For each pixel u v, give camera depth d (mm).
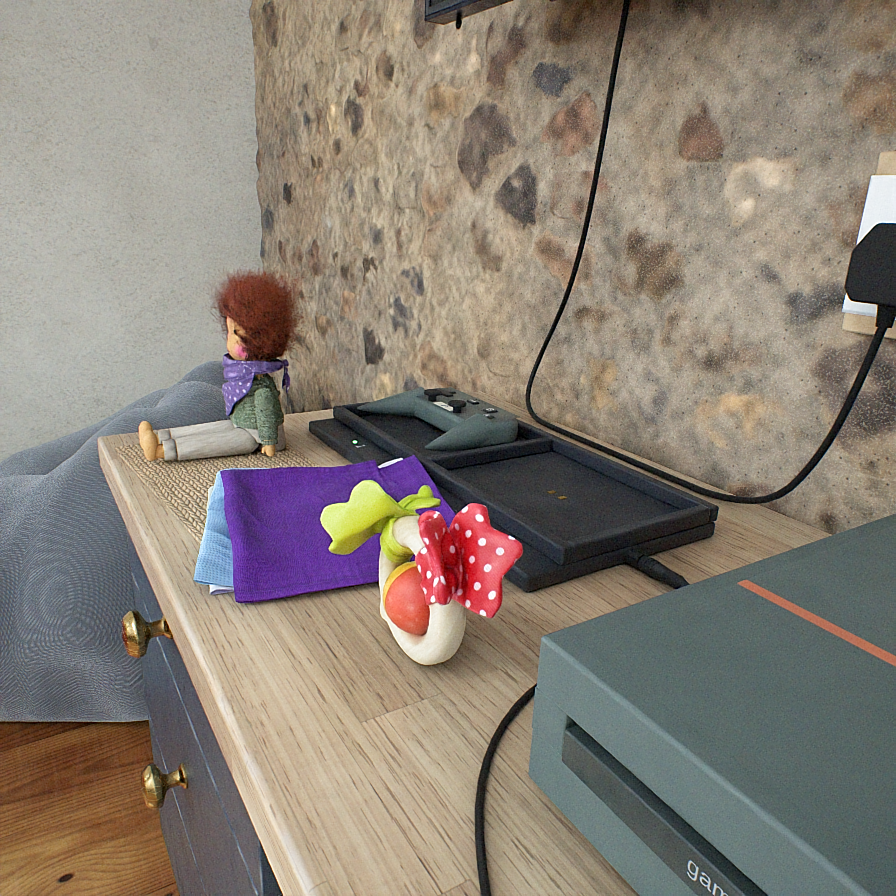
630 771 223
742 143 582
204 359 1684
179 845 676
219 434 601
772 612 274
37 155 1397
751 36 560
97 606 945
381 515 349
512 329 877
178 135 1516
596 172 665
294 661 348
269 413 592
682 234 643
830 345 540
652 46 642
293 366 1580
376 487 345
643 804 216
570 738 242
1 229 1402
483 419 615
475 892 234
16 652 977
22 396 1507
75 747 1044
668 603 278
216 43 1502
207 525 448
